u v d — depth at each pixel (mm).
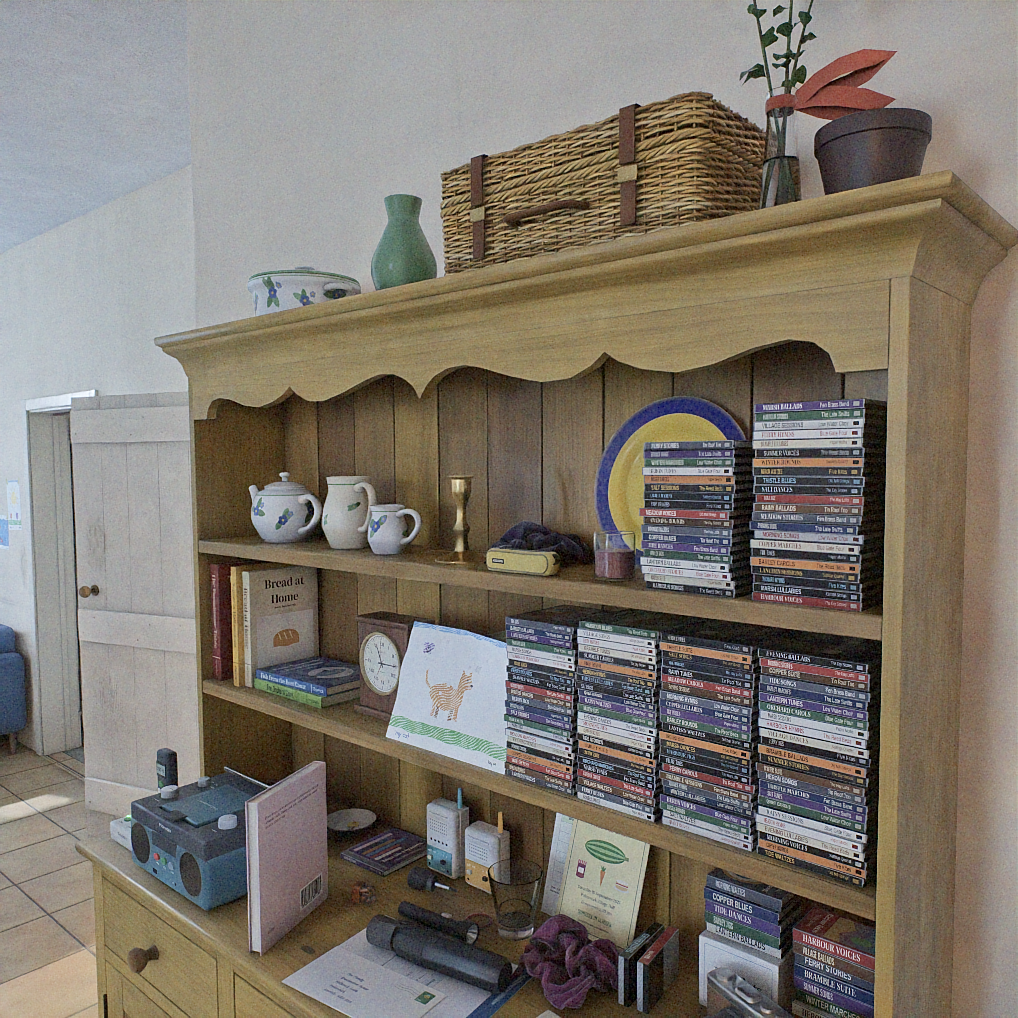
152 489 3556
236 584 1767
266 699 1684
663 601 1061
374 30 1769
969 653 1085
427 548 1613
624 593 1099
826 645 1001
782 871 975
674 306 1025
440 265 1677
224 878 1451
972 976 1103
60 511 5018
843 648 984
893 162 901
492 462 1537
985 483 1063
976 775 1087
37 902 3338
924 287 884
